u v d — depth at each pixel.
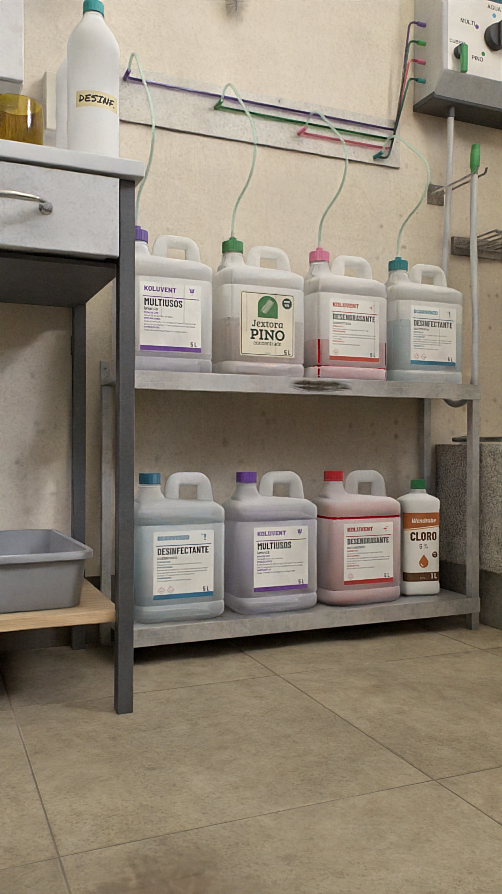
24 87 1.531
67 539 1.349
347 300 1.619
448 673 1.388
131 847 0.787
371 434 1.852
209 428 1.687
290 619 1.527
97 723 1.133
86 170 1.133
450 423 1.943
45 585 1.174
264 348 1.543
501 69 1.852
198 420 1.677
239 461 1.716
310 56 1.782
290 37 1.762
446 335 1.720
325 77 1.798
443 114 1.905
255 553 1.537
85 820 0.843
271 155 1.744
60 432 1.560
